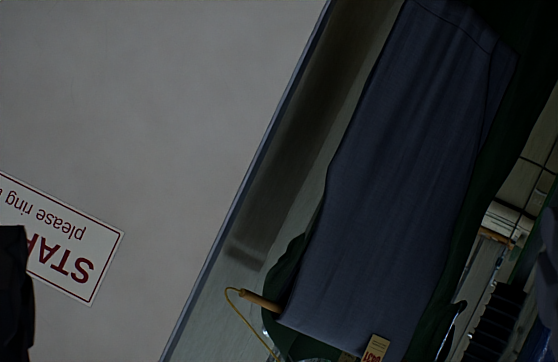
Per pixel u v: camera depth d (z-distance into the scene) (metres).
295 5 1.459
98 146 1.491
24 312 0.180
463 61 1.886
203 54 1.476
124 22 1.500
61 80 1.508
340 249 1.828
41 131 1.507
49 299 1.484
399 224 1.882
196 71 1.475
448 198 1.927
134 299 1.463
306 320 1.824
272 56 1.459
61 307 1.480
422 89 1.852
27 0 1.528
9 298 0.166
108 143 1.488
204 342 3.141
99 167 1.488
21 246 0.176
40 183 1.501
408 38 1.817
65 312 1.479
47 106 1.509
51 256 1.488
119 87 1.493
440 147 1.895
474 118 1.923
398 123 1.839
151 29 1.492
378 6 3.308
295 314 1.811
